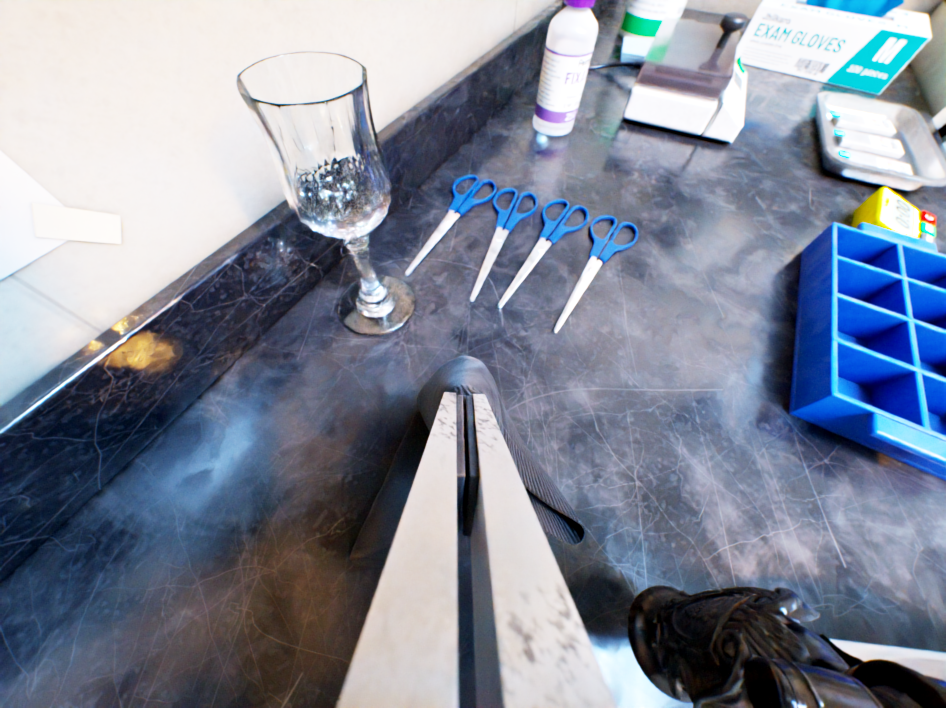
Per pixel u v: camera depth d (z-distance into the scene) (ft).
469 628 0.593
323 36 0.772
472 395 0.327
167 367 0.708
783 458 0.764
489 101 1.468
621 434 0.784
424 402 0.666
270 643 0.576
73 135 0.503
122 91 0.529
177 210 0.660
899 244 0.990
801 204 1.267
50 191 0.506
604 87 1.758
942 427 0.798
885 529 0.693
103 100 0.515
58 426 0.585
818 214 1.237
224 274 0.734
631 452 0.763
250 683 0.550
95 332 0.625
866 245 1.030
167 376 0.716
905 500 0.723
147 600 0.603
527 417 0.800
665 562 0.652
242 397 0.809
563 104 1.377
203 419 0.779
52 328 0.571
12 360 0.545
